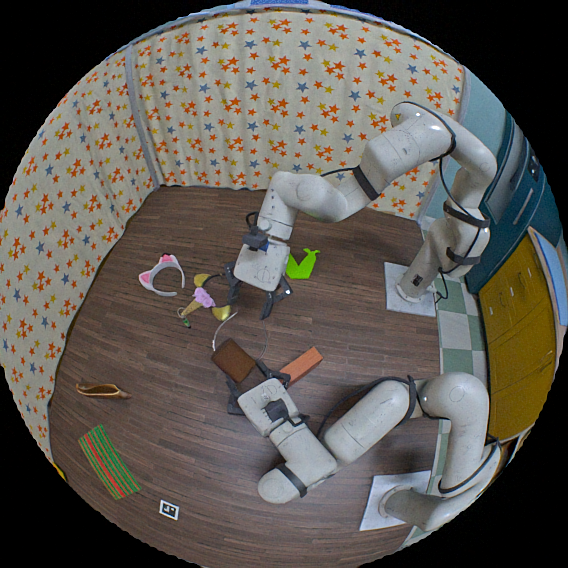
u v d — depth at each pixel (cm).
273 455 56.6
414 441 56.8
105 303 78.9
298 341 74.2
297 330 76.0
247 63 61.0
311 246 93.5
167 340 73.0
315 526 44.2
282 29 46.8
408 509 33.9
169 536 37.3
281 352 72.3
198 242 93.9
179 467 52.8
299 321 77.6
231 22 43.8
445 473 28.8
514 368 100.1
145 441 55.7
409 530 37.7
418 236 99.0
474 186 40.4
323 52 53.7
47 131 34.6
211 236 95.6
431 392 35.9
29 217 43.7
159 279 84.8
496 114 86.4
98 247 85.4
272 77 65.4
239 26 46.0
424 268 68.2
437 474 101.6
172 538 37.0
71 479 38.1
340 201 47.4
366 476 52.4
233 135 88.7
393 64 50.8
